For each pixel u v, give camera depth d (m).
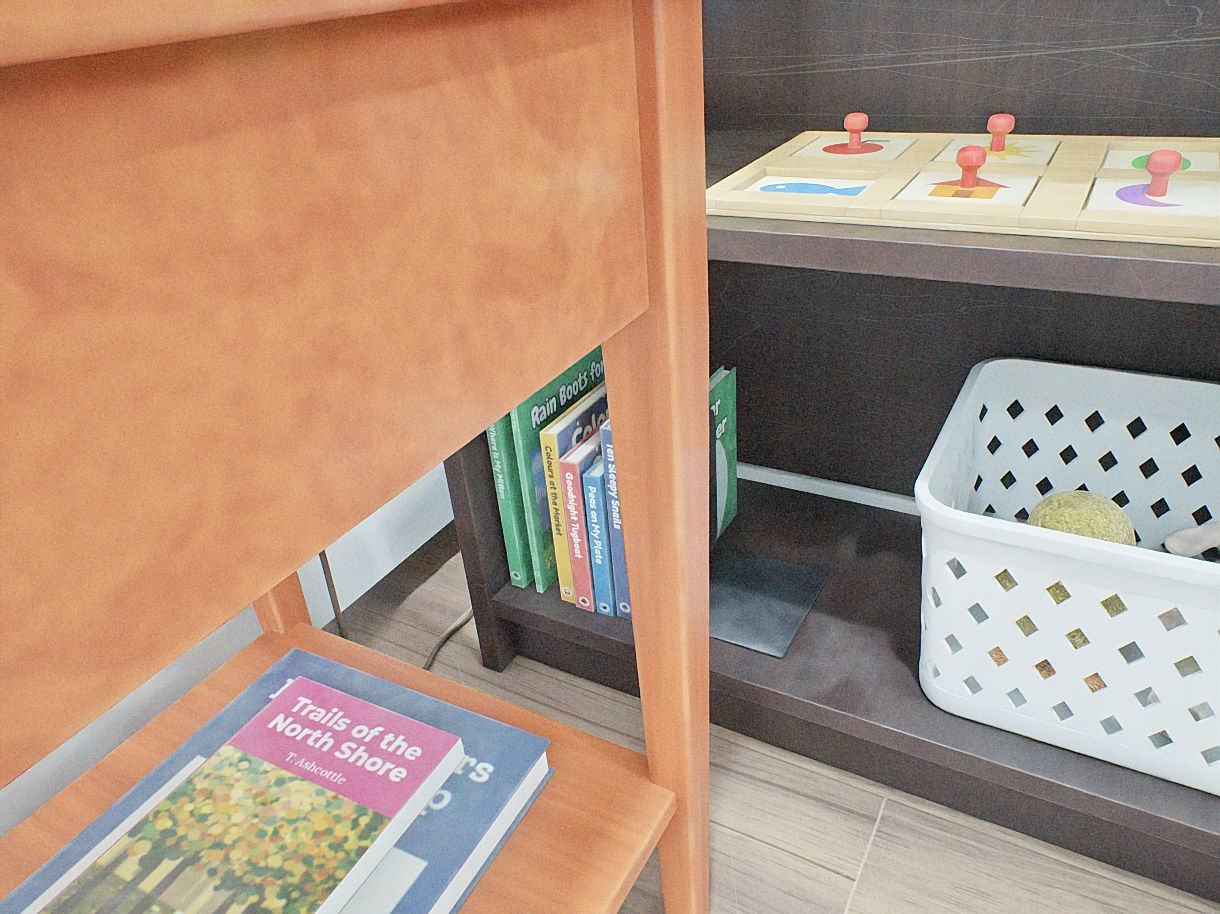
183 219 0.173
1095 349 0.713
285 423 0.205
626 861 0.470
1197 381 0.670
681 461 0.388
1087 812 0.582
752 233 0.508
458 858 0.450
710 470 0.784
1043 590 0.545
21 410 0.154
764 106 0.753
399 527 0.898
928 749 0.625
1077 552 0.515
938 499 0.625
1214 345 0.670
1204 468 0.691
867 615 0.739
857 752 0.694
